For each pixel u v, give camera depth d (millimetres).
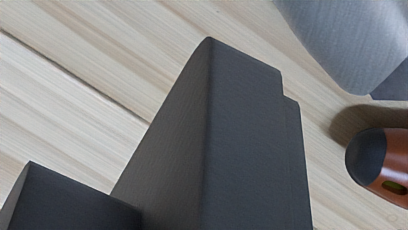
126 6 287
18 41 299
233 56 60
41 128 322
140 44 296
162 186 55
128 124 319
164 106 66
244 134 53
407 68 283
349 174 302
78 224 53
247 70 60
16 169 336
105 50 298
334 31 265
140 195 60
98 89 310
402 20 264
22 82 309
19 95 312
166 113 64
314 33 266
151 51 298
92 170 335
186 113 58
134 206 59
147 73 304
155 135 64
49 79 307
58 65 306
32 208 52
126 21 290
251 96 57
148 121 319
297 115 61
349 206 342
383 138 295
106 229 54
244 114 55
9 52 300
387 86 288
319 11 260
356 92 282
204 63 59
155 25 291
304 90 306
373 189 299
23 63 303
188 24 290
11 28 294
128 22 291
